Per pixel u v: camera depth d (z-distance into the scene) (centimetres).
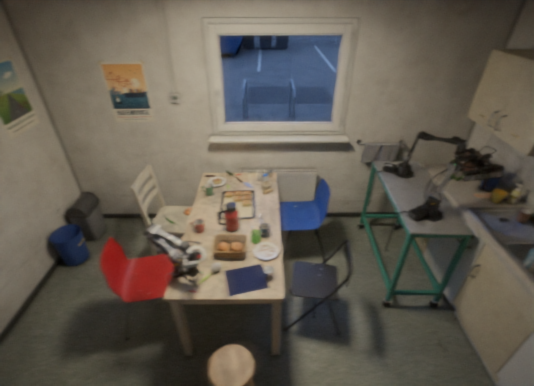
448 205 257.0
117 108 307.0
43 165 301.2
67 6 257.0
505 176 279.7
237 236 239.3
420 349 247.9
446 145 336.1
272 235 249.7
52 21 263.0
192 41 273.8
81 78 290.1
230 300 200.4
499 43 278.5
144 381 227.0
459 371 233.8
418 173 300.0
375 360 240.6
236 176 317.9
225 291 204.3
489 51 282.2
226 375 188.8
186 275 201.6
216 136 323.6
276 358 241.9
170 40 273.0
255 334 258.6
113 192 364.5
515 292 200.2
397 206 255.7
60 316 270.9
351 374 231.9
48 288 295.7
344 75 291.7
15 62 268.3
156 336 256.3
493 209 252.1
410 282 303.8
